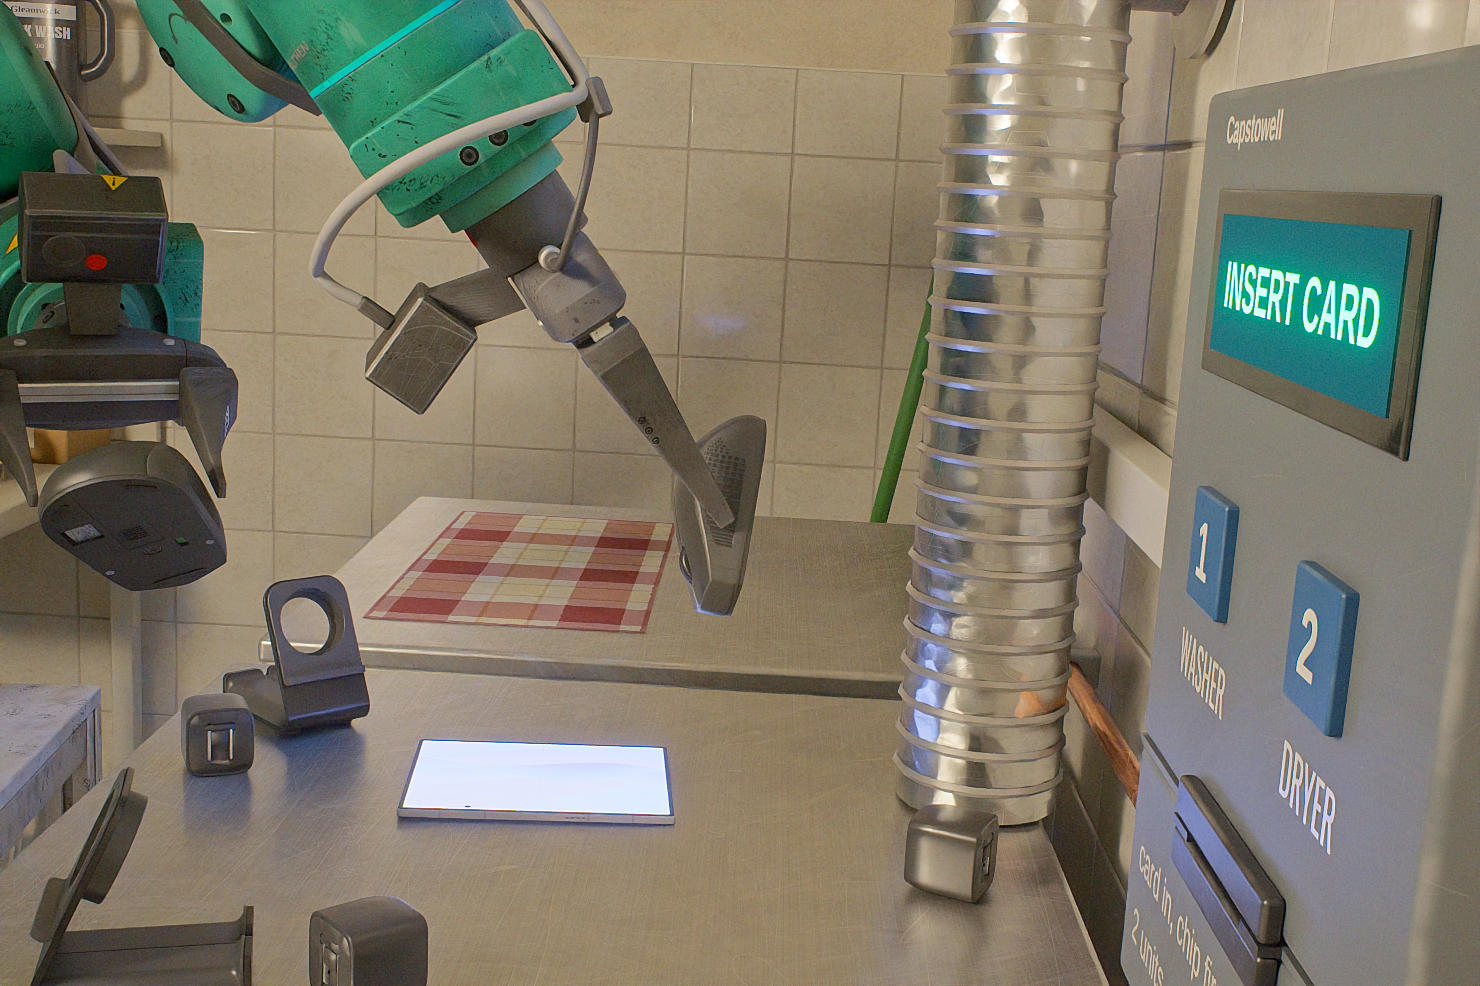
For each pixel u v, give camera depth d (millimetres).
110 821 721
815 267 2508
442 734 1122
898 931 865
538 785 1023
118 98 2486
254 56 781
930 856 901
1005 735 998
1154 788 555
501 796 1002
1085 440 988
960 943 855
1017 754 1001
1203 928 487
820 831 992
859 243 2500
